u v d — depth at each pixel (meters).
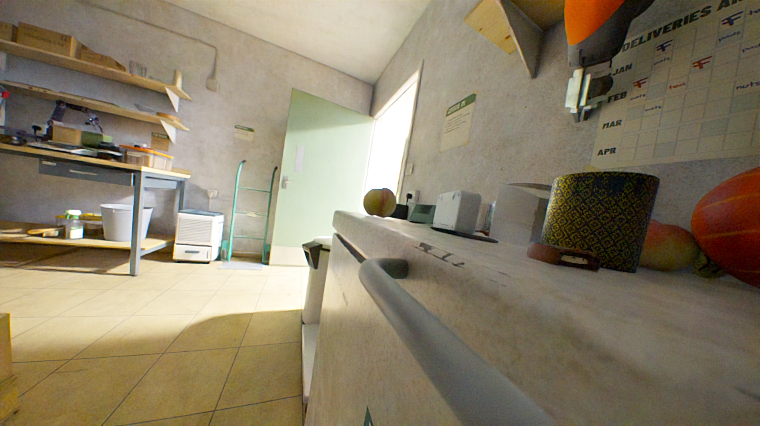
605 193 0.172
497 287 0.089
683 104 0.388
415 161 1.388
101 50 1.671
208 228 1.884
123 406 0.649
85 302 1.103
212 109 2.027
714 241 0.205
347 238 0.351
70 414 0.595
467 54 1.024
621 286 0.098
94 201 1.792
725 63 0.344
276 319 1.278
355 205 2.475
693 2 0.382
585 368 0.058
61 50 1.443
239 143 2.156
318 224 2.324
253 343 1.043
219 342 1.008
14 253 1.411
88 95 1.682
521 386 0.073
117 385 0.711
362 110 2.599
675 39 0.403
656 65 0.427
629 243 0.165
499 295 0.087
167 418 0.643
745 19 0.325
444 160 1.099
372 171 2.545
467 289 0.102
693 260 0.237
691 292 0.116
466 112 0.982
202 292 1.434
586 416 0.056
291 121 2.059
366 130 2.395
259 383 0.829
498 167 0.784
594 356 0.056
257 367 0.904
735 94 0.332
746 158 0.319
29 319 0.909
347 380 0.266
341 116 2.254
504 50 0.777
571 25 0.448
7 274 1.201
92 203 1.789
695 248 0.233
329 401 0.338
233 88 2.067
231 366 0.884
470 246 0.168
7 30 1.329
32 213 1.649
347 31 1.835
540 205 0.279
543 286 0.078
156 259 1.841
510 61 0.785
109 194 1.825
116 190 1.840
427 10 1.488
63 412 0.595
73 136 1.535
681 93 0.392
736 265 0.193
